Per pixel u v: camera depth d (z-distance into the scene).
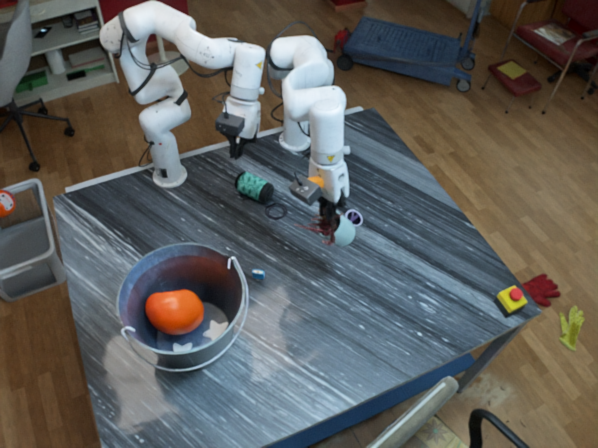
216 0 4.159
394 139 1.927
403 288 1.496
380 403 1.783
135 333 1.156
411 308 1.453
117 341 1.348
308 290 1.479
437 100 3.343
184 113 1.546
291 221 1.644
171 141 1.591
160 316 1.248
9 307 2.213
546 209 2.743
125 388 1.264
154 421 1.214
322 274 1.517
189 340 1.355
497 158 2.996
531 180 2.888
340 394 1.281
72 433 1.873
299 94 1.070
